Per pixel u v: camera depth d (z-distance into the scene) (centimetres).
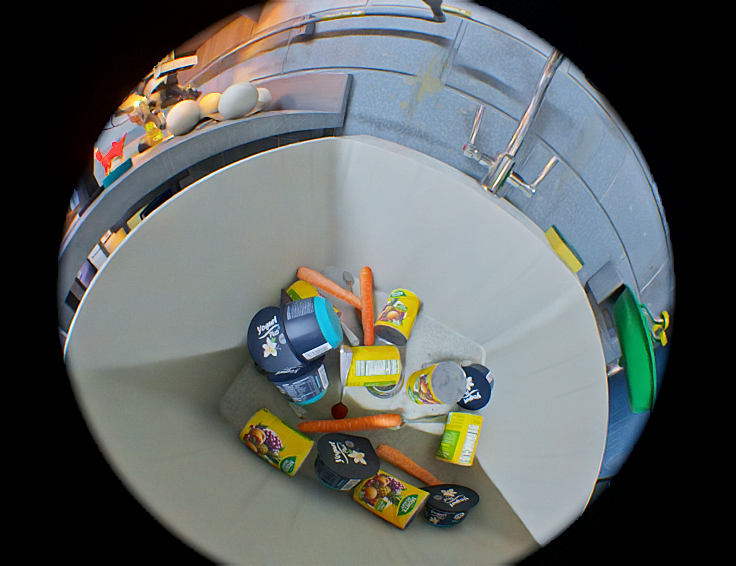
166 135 42.4
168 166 8.1
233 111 13.5
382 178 26.3
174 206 8.5
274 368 24.2
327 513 11.7
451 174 22.8
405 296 37.5
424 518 14.2
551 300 24.4
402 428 29.0
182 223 10.1
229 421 22.0
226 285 19.0
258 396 26.8
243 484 9.8
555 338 21.9
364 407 30.3
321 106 25.8
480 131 20.5
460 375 26.8
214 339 19.6
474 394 29.0
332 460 18.1
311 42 12.0
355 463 19.0
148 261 7.9
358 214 33.3
